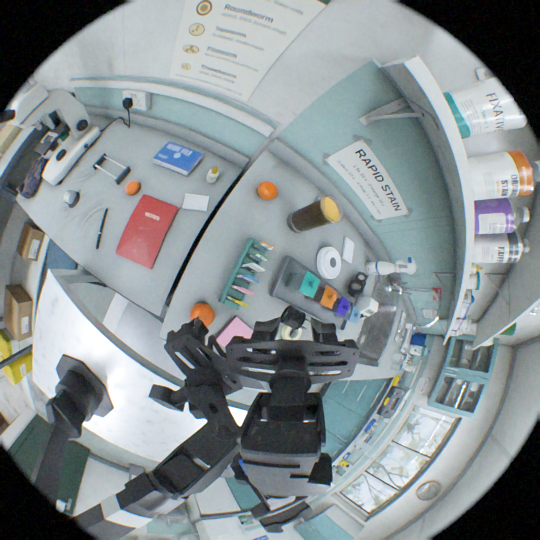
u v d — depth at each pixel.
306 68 0.115
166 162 0.397
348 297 0.579
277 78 0.164
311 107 0.228
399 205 0.372
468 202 0.073
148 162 0.392
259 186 0.386
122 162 0.338
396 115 0.103
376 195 0.403
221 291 0.381
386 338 0.819
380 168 0.303
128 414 0.229
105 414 0.182
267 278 0.430
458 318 0.376
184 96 0.223
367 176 0.359
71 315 0.183
